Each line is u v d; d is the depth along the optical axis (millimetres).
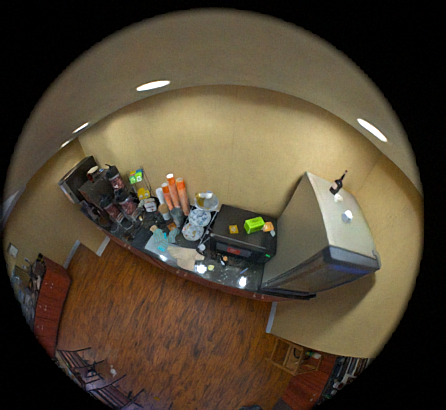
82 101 90
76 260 1759
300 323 746
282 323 1029
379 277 203
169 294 1642
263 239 900
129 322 1275
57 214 903
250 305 1540
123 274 1762
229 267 1060
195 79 286
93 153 1096
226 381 772
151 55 58
